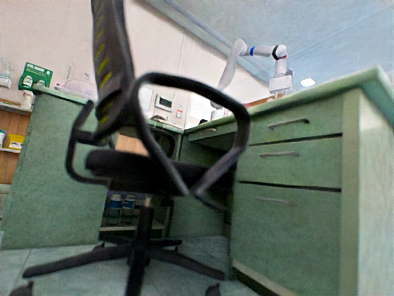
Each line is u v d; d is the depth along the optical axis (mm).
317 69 3743
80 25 2452
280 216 632
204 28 3488
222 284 737
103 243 828
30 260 723
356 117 504
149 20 3010
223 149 1392
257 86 4544
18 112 2005
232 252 770
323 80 4062
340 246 479
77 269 704
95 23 546
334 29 2825
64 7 2360
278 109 723
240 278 776
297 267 558
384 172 619
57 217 878
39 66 2187
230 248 783
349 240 467
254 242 695
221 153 1518
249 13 2752
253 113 796
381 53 3148
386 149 650
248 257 703
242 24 2951
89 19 2515
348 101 527
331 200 520
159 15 3117
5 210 781
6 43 2040
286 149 661
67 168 530
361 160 488
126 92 420
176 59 3267
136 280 474
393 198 677
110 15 462
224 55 3946
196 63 3513
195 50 3514
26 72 2118
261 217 691
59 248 860
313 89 595
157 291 635
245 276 759
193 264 623
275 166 684
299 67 3756
